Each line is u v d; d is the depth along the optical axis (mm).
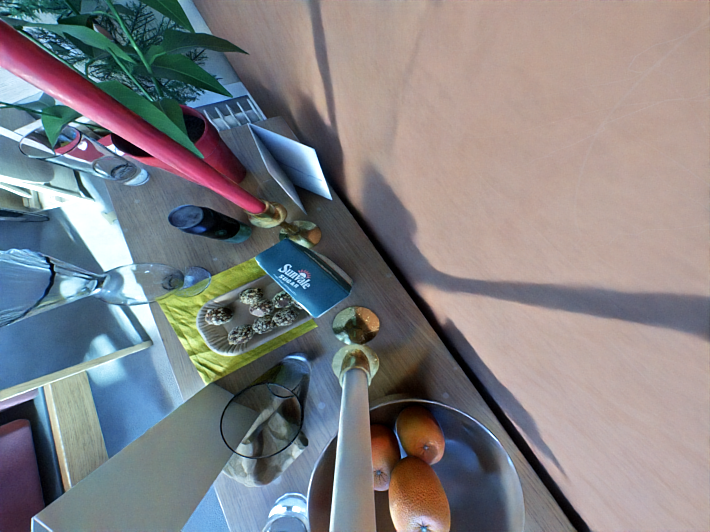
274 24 175
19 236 1102
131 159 361
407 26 67
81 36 161
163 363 945
